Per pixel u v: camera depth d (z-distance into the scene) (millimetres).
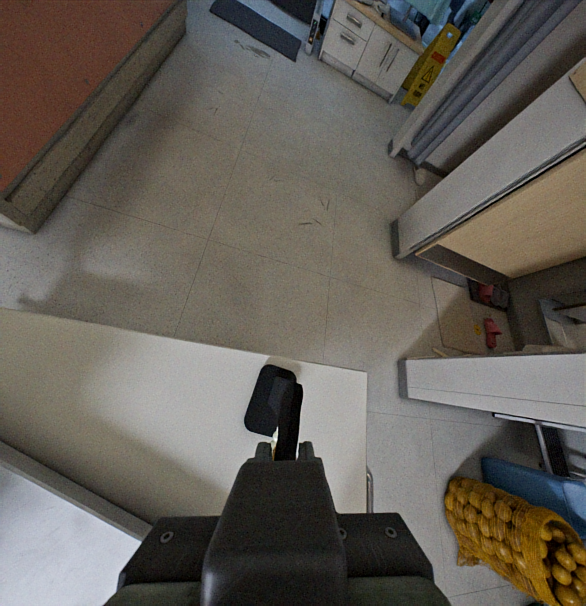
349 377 277
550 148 834
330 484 229
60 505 147
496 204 1040
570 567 755
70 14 792
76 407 180
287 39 2053
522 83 1542
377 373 1237
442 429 1271
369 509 263
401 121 2362
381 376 1240
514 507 941
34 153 787
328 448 240
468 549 1043
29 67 710
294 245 1320
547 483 1016
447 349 1496
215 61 1603
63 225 924
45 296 828
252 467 70
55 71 789
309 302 1229
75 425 177
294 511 52
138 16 1102
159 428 195
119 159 1104
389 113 2322
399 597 51
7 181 727
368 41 1980
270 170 1448
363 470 246
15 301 793
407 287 1554
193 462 196
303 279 1264
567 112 810
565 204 965
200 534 68
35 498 144
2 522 137
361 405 270
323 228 1449
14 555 134
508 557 851
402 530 70
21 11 657
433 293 1633
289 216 1379
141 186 1100
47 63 758
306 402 248
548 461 1180
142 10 1118
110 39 978
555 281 1643
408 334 1414
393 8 2034
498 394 807
